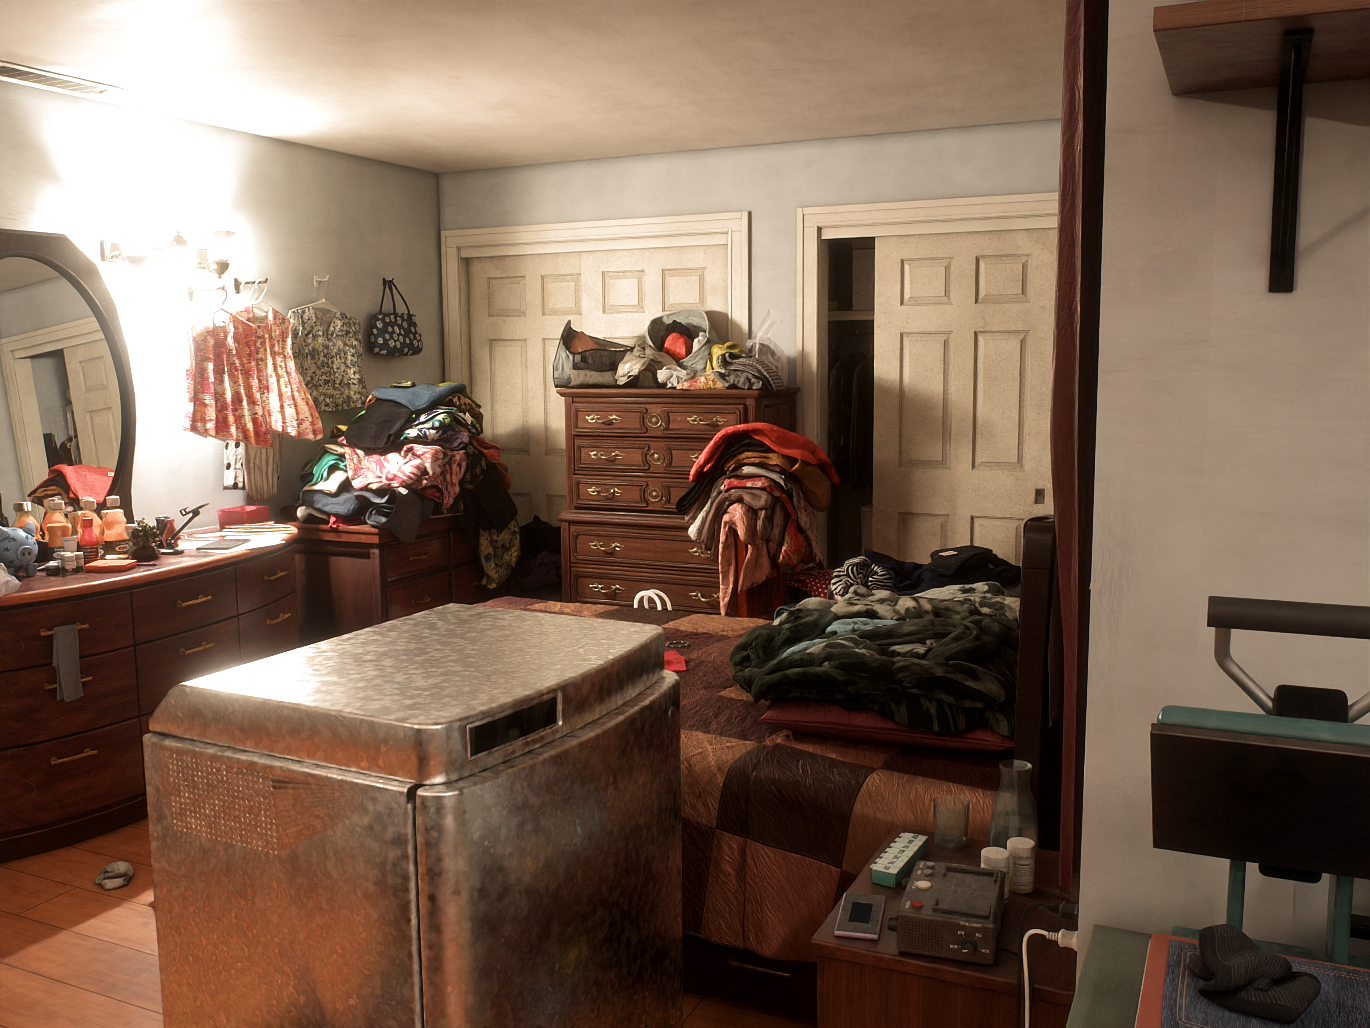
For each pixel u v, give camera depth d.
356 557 5.043
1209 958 1.117
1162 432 1.386
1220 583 1.379
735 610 4.723
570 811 1.929
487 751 1.804
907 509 5.382
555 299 6.073
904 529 5.406
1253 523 1.357
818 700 2.835
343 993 1.836
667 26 3.471
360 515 5.093
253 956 1.920
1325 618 1.019
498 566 5.653
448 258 6.221
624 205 5.774
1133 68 1.354
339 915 1.820
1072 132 1.792
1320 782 1.039
